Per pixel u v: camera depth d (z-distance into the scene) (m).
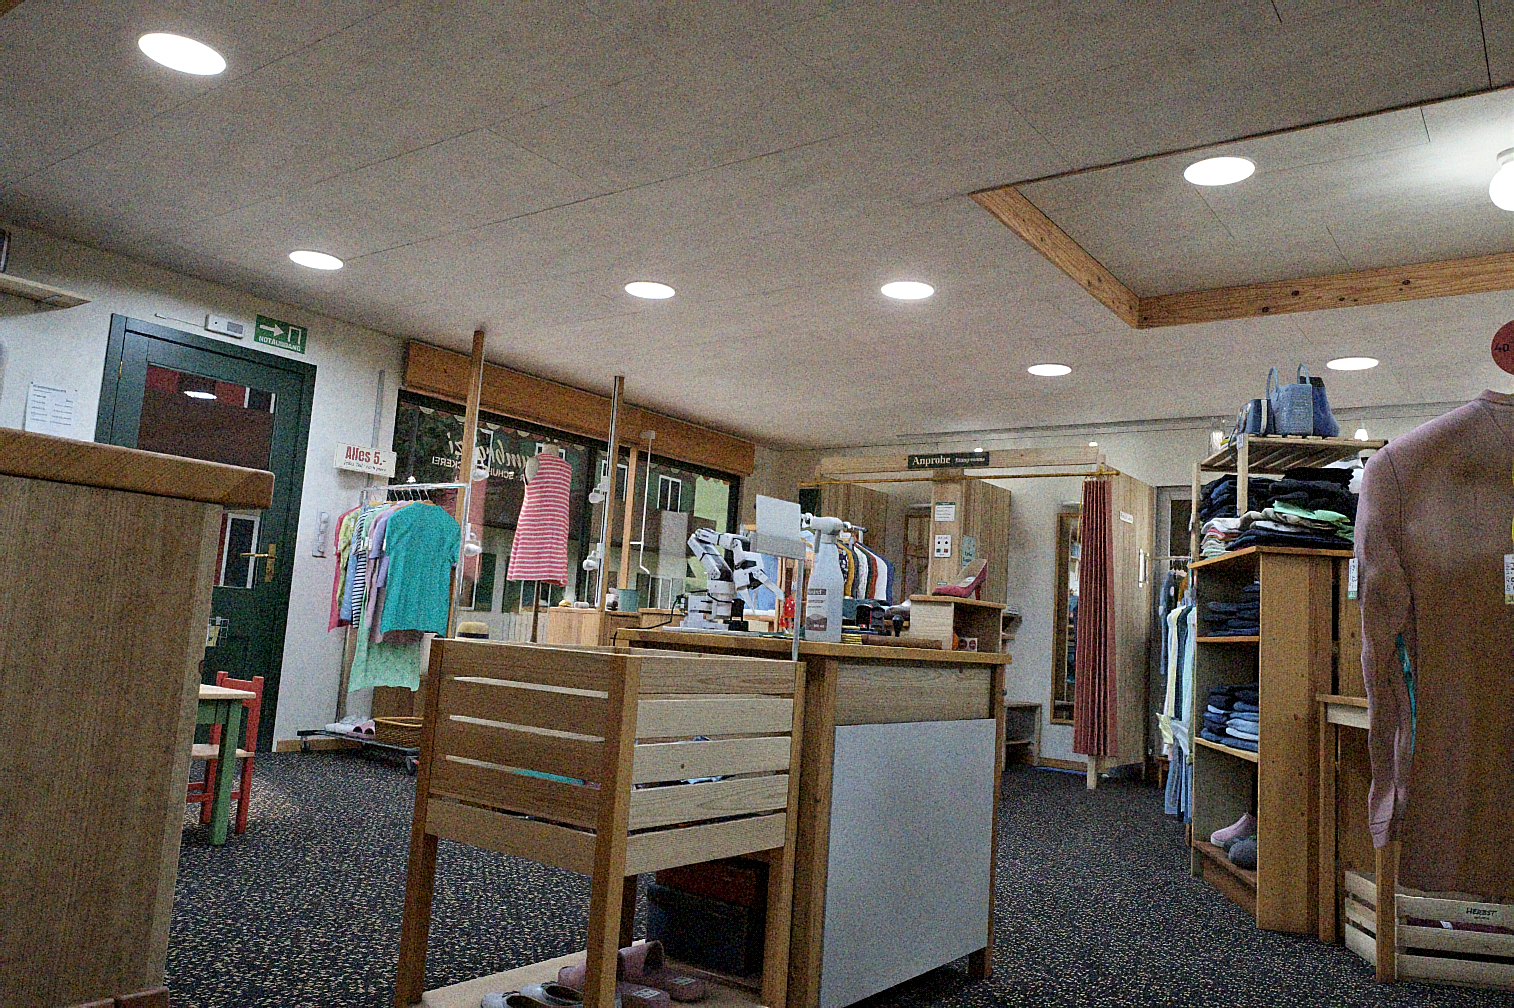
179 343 5.672
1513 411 1.517
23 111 3.885
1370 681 1.515
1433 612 1.511
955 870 2.620
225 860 3.451
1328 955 3.201
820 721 2.186
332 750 6.257
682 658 1.888
